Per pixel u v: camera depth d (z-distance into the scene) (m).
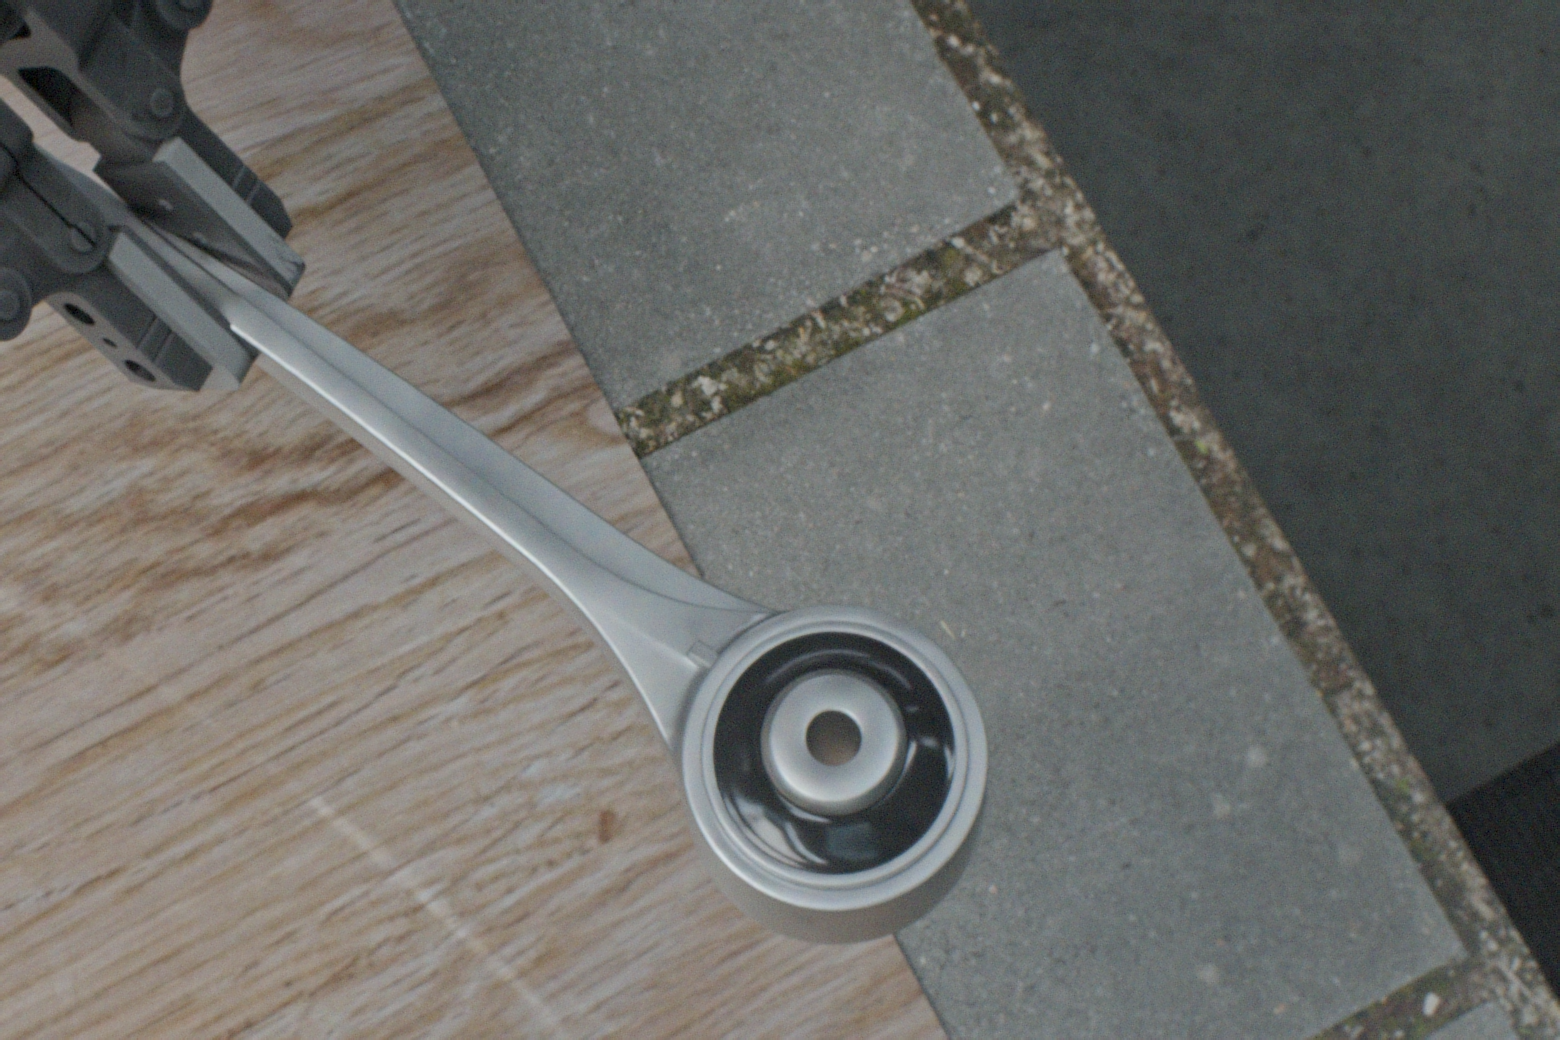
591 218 0.859
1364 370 1.707
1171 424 0.839
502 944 0.805
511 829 0.813
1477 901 0.804
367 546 0.834
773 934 0.804
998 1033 0.799
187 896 0.811
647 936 0.805
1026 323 0.847
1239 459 1.696
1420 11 1.760
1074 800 0.813
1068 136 1.747
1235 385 1.707
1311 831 0.810
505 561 0.832
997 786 0.815
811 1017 0.798
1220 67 1.755
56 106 0.696
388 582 0.831
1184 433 0.838
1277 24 1.760
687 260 0.855
